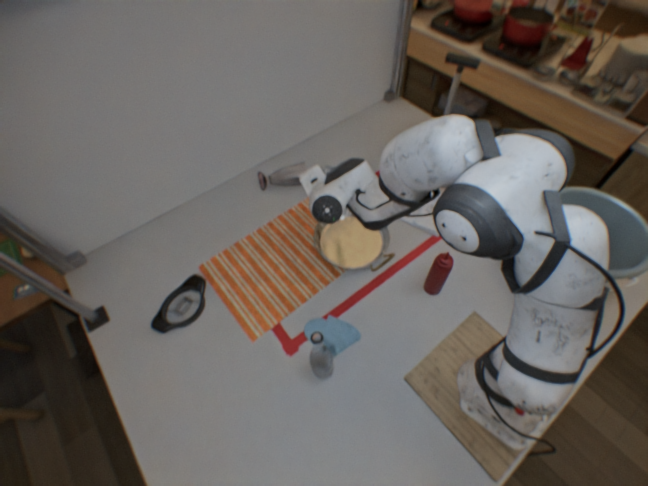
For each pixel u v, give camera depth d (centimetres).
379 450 82.0
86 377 176.7
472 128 46.7
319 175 86.7
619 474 148.9
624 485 146.7
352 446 82.6
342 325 99.5
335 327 99.0
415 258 112.6
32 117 82.9
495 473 77.7
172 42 91.6
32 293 123.7
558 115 159.0
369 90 153.5
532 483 147.7
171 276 110.5
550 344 50.6
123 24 82.5
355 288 106.8
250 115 122.0
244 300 104.9
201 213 125.4
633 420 160.6
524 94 169.2
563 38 185.1
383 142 146.0
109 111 92.6
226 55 103.0
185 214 125.3
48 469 154.1
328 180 77.4
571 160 44.7
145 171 110.4
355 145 145.2
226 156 126.9
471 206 40.3
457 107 221.7
